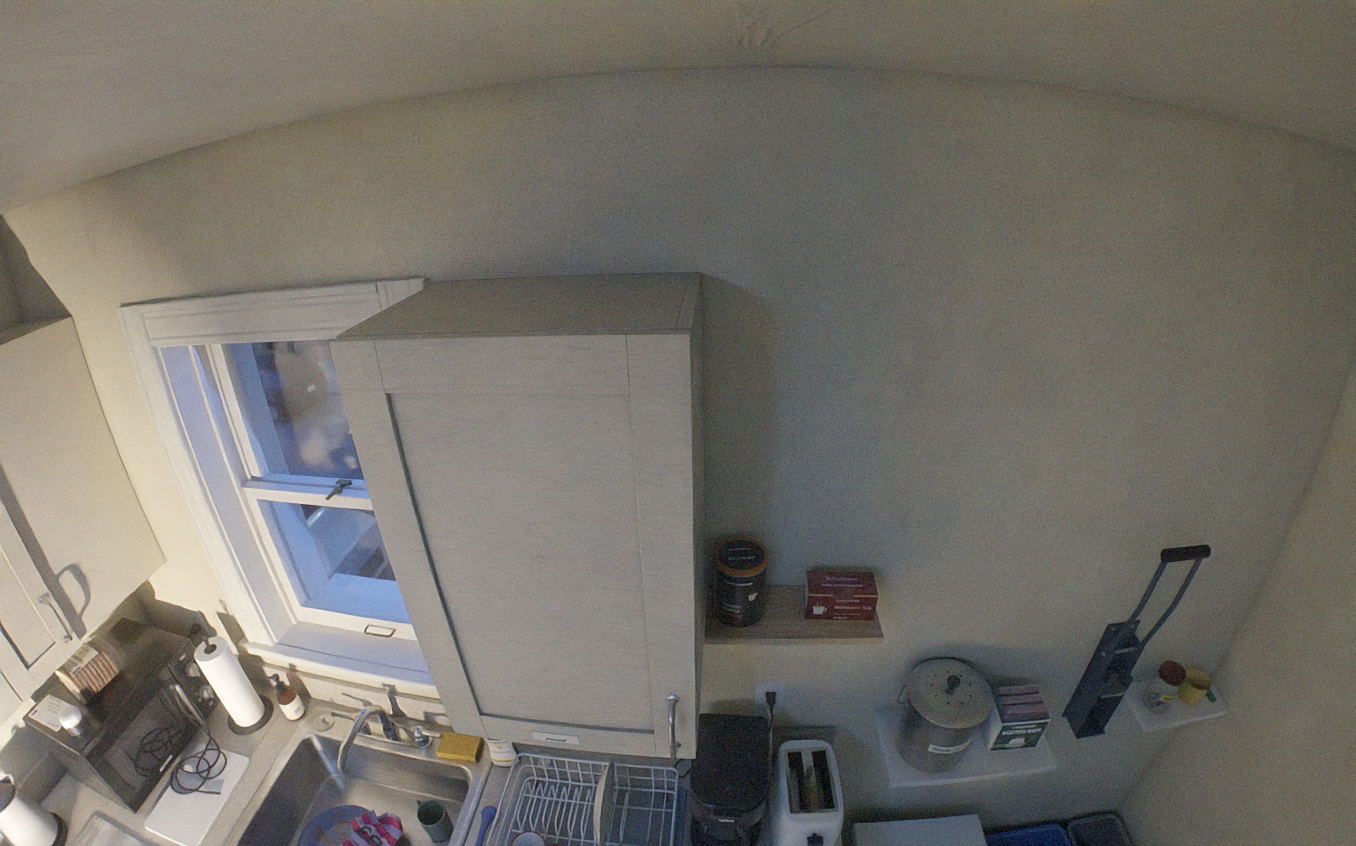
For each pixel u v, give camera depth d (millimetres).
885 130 803
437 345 655
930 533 1068
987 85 754
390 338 663
